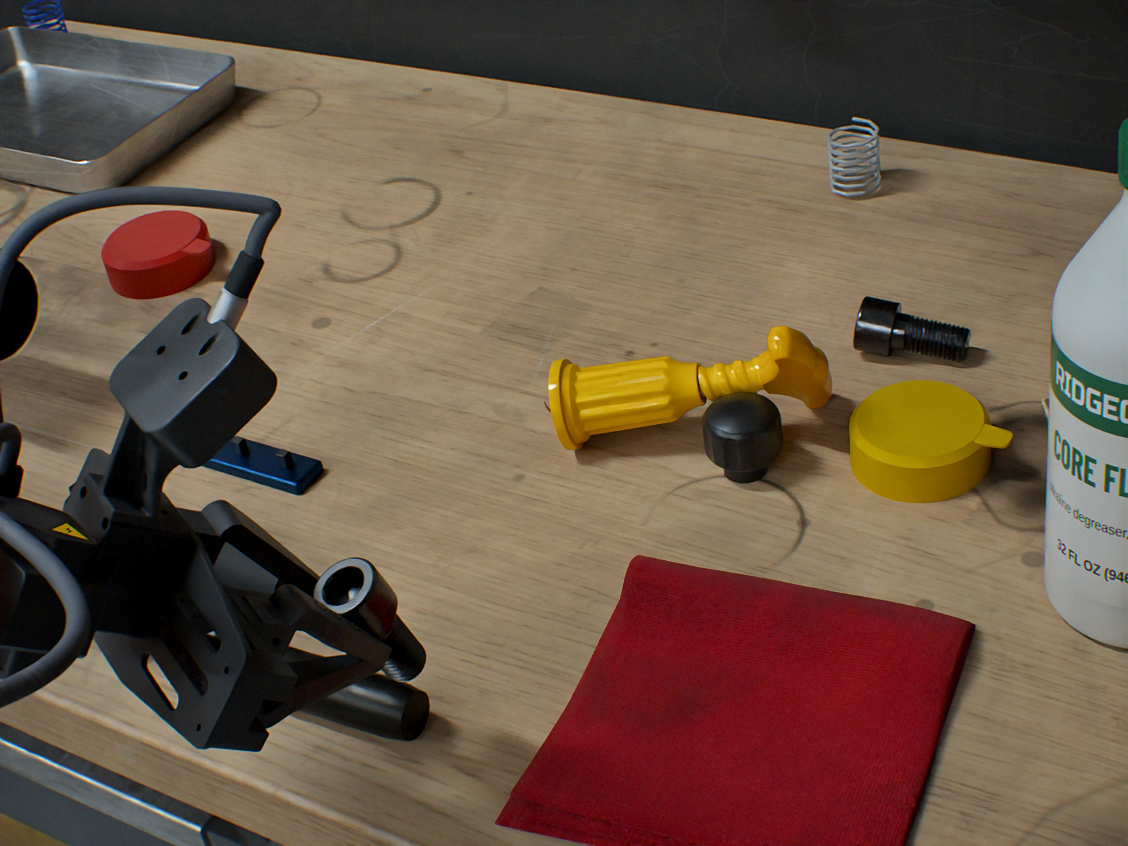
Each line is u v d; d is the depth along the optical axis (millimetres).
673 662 814
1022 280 1033
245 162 1286
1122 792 727
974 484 893
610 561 886
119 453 640
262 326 1105
